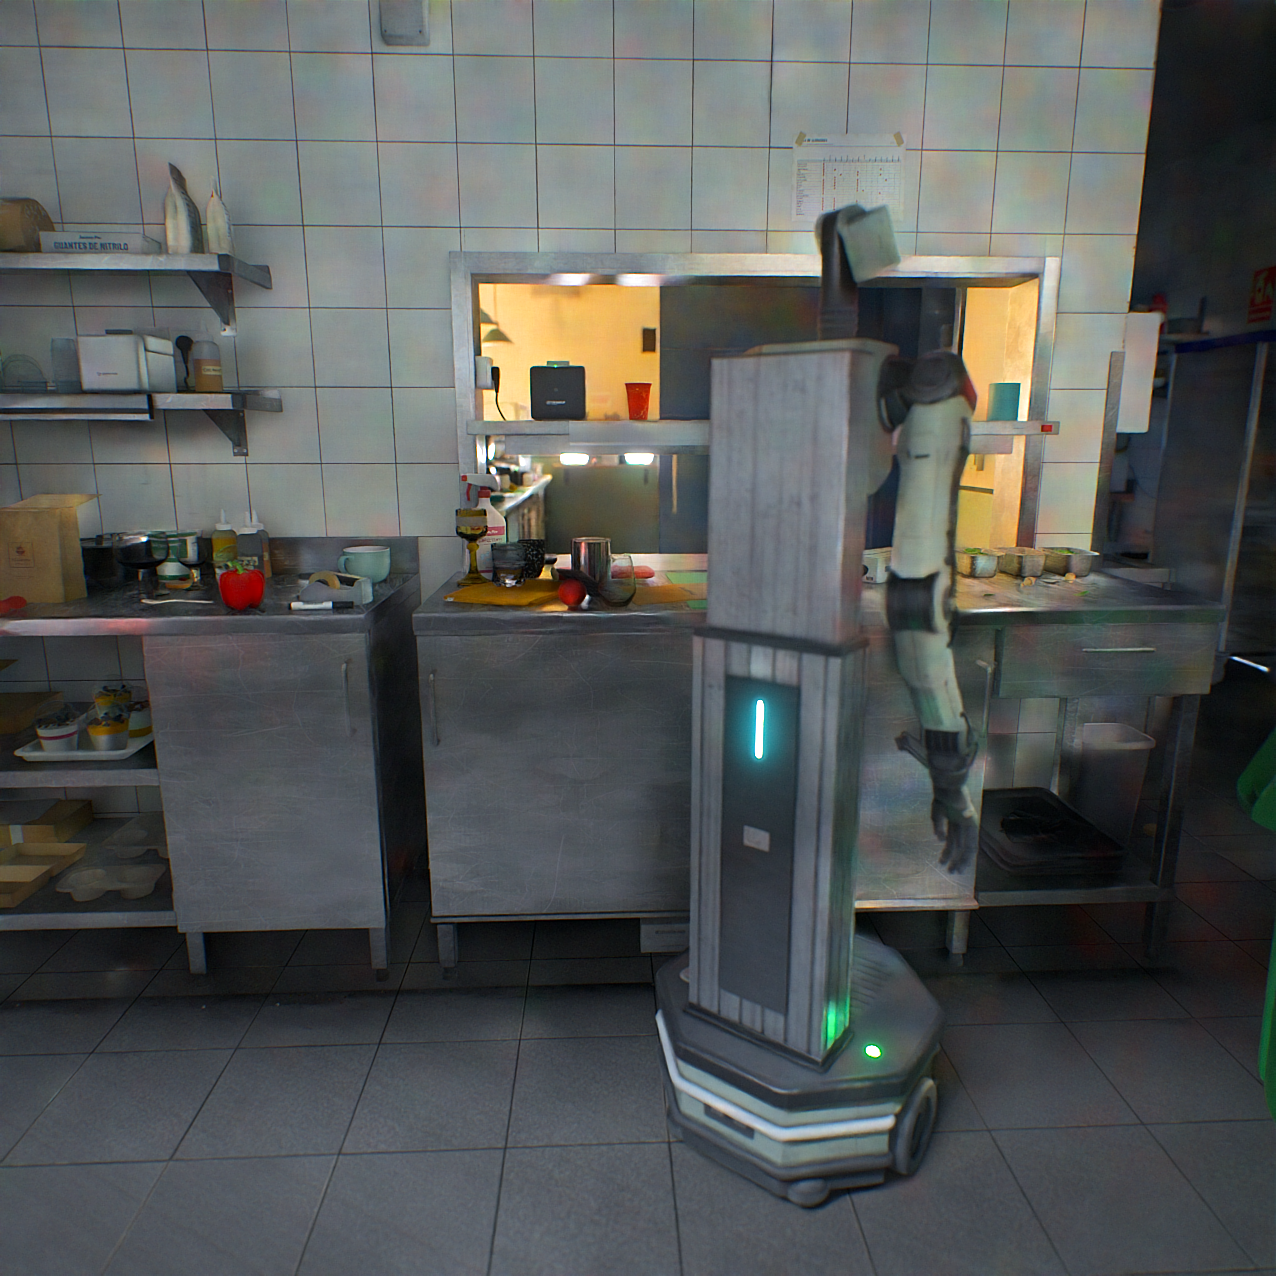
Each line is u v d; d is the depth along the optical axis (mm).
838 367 1251
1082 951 2240
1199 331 5468
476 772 1993
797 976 1454
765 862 1450
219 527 2346
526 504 6025
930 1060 1593
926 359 1356
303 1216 1478
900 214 2334
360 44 2193
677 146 2278
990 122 2301
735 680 1425
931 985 2102
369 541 2435
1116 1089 1767
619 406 8372
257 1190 1529
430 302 2329
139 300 2294
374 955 2096
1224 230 5264
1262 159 4957
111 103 2195
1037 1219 1474
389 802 2095
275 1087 1772
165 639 1896
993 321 2912
